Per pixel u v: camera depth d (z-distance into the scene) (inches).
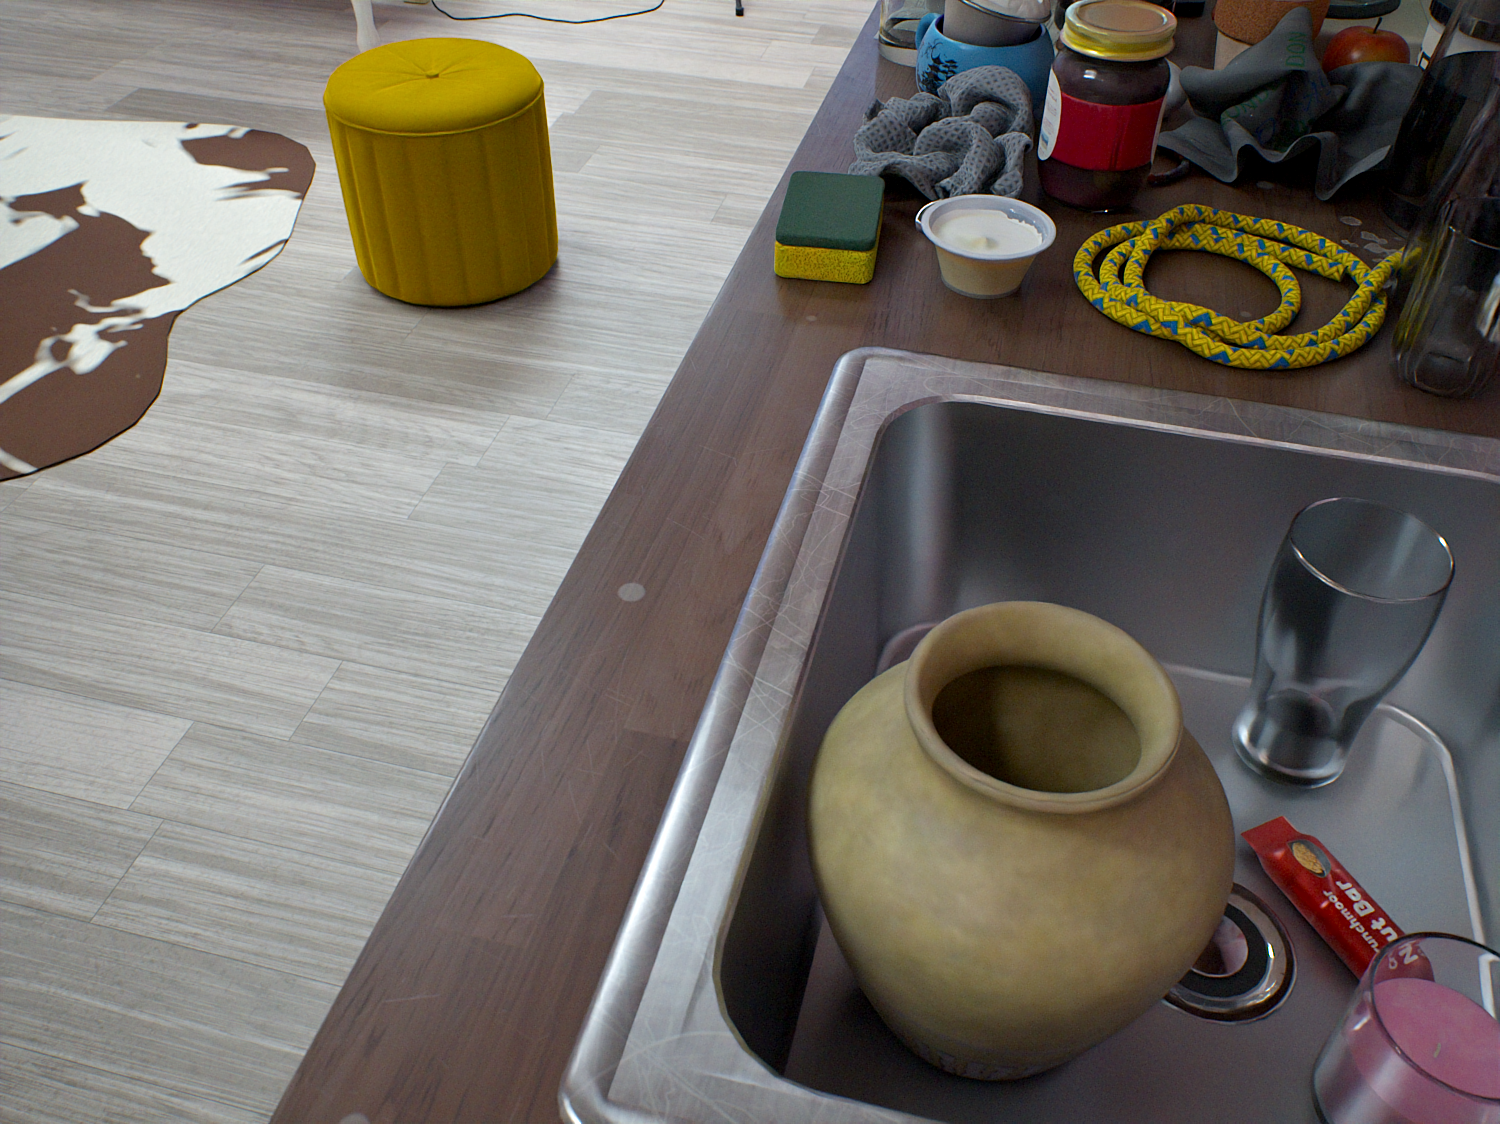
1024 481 31.09
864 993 24.48
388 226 96.01
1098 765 25.86
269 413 90.15
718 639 24.32
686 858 20.56
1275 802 30.03
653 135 124.34
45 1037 56.13
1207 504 30.25
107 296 100.85
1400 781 30.54
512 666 72.70
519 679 23.51
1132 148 35.46
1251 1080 25.07
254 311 99.96
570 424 89.67
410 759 67.71
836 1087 24.86
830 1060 25.26
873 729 22.56
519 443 87.98
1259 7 40.92
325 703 70.49
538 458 86.79
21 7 147.18
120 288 101.76
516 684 23.41
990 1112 24.54
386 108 90.78
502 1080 17.95
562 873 20.46
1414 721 31.82
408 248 96.44
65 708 69.98
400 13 147.38
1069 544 31.82
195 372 93.74
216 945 59.53
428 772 67.09
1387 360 31.67
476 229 96.00
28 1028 56.42
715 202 114.32
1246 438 29.14
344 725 69.35
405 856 63.25
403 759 67.70
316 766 67.28
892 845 21.01
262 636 74.17
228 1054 55.67
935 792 20.88
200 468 85.51
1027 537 32.00
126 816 64.79
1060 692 25.62
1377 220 37.05
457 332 98.14
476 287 98.97
